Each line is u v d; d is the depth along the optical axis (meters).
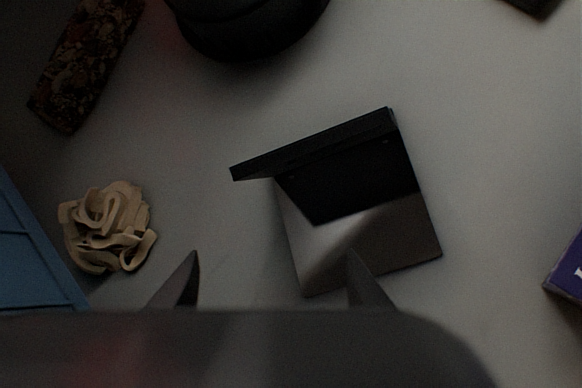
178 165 0.347
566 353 0.250
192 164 0.344
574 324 0.252
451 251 0.278
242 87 0.346
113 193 0.335
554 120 0.277
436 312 0.273
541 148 0.276
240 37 0.332
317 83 0.328
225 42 0.339
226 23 0.317
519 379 0.254
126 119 0.371
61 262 0.284
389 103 0.309
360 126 0.237
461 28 0.306
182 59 0.367
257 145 0.332
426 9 0.316
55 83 0.371
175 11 0.330
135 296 0.334
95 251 0.335
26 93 0.410
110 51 0.379
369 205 0.296
